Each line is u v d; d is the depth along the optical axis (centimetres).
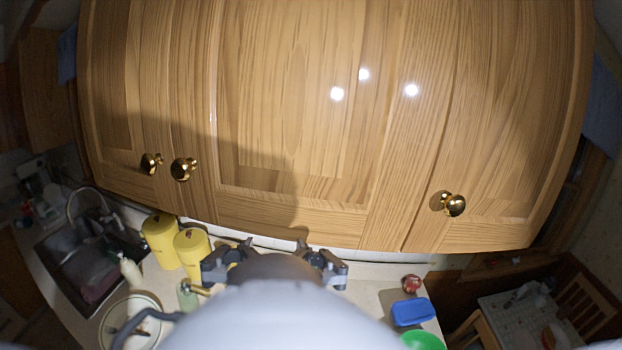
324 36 16.5
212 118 21.4
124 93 20.5
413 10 13.9
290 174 23.1
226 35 17.5
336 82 18.3
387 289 64.5
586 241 46.0
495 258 73.1
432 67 16.2
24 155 52.0
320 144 21.1
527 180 19.1
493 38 13.0
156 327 35.0
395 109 18.6
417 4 13.6
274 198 24.6
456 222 23.2
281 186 24.4
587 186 43.3
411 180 21.5
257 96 19.7
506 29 12.4
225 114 21.2
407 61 16.4
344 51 17.0
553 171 17.5
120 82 19.8
